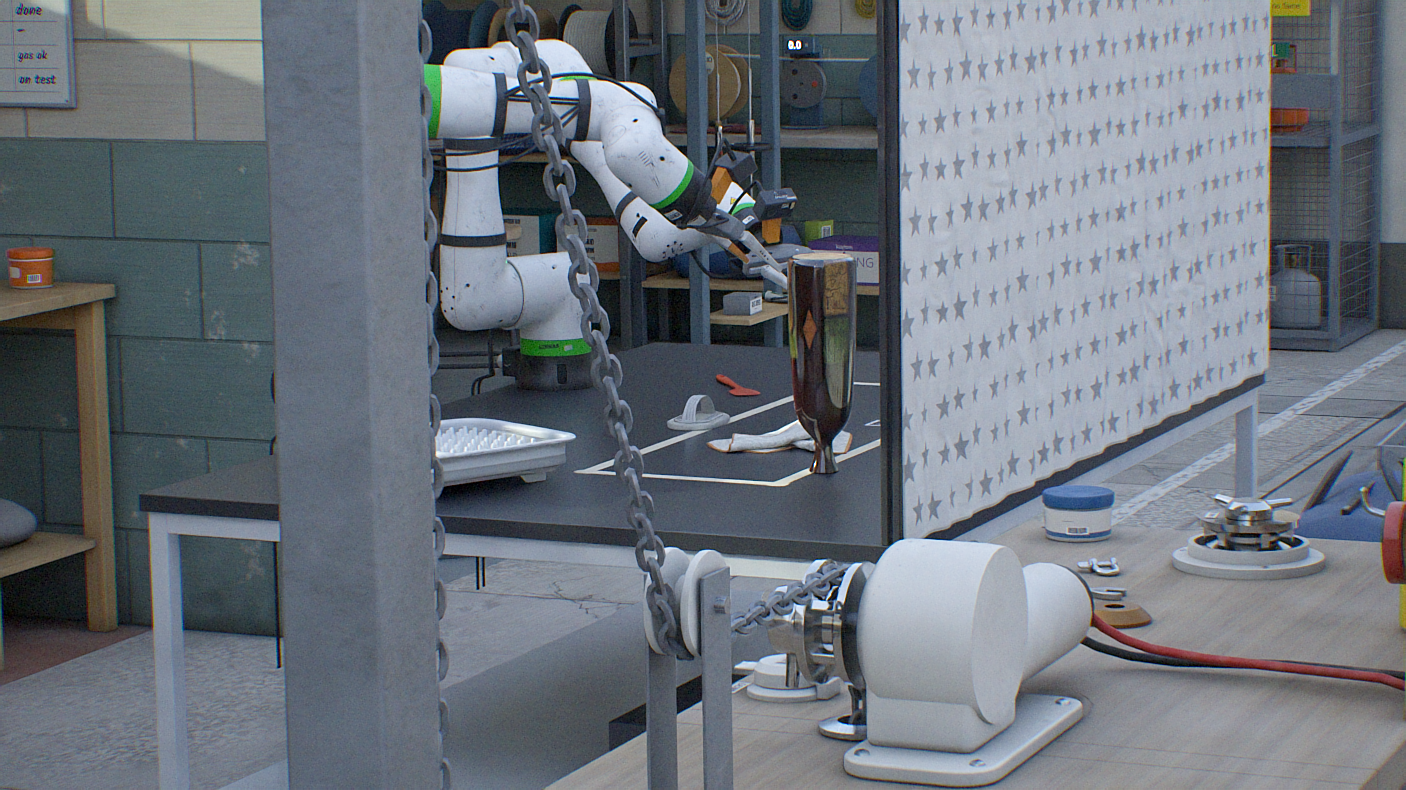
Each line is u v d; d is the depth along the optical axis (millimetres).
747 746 3529
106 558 7969
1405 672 3578
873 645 3409
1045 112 5433
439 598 2702
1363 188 12814
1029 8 5336
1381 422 10685
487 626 7982
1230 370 6427
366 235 2324
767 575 5079
